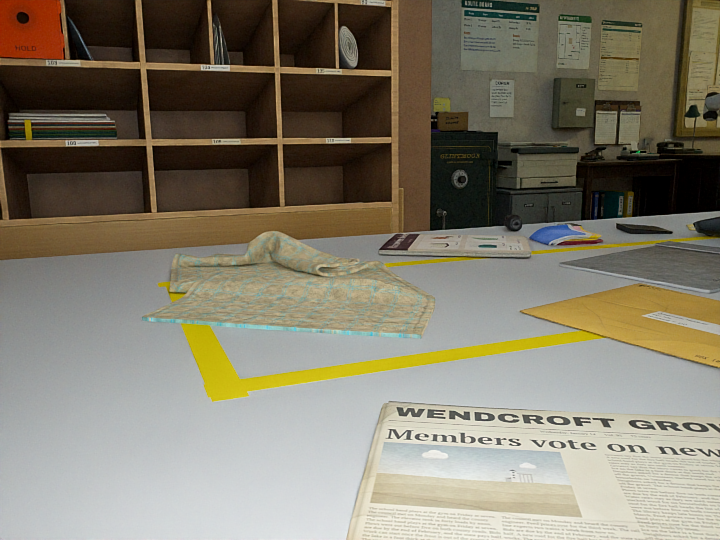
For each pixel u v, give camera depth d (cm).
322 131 190.6
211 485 36.5
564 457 37.6
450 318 70.5
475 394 49.2
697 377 52.2
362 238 130.6
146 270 99.7
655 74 533.2
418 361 56.7
